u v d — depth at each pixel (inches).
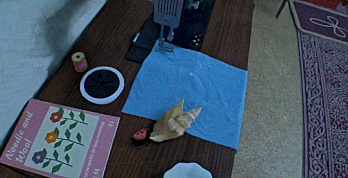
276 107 57.89
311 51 71.99
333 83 64.98
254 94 59.47
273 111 57.09
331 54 72.67
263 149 50.95
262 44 70.96
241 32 26.25
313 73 66.24
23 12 15.11
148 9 26.80
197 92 20.78
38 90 19.80
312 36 76.82
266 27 76.27
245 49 24.69
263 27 76.04
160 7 17.68
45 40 18.71
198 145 18.01
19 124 17.05
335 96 62.11
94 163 16.18
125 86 20.38
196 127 18.85
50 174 15.29
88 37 23.30
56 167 15.63
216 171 16.96
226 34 25.72
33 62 18.01
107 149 16.88
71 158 16.15
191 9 27.26
